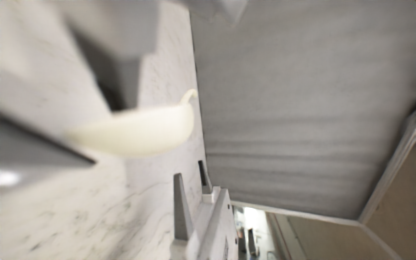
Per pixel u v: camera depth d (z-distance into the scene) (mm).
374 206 440
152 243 222
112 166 152
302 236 2114
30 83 86
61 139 105
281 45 383
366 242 790
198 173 513
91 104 129
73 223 111
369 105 361
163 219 259
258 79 432
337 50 343
